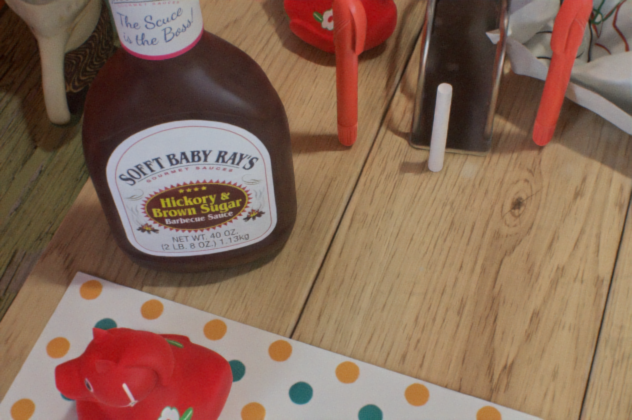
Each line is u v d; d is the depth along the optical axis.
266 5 0.718
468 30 0.691
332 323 0.567
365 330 0.564
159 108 0.466
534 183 0.619
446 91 0.560
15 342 0.567
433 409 0.533
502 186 0.618
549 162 0.628
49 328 0.570
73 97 1.023
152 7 0.421
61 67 0.956
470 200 0.613
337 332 0.564
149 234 0.544
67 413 0.539
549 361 0.549
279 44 0.695
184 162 0.495
